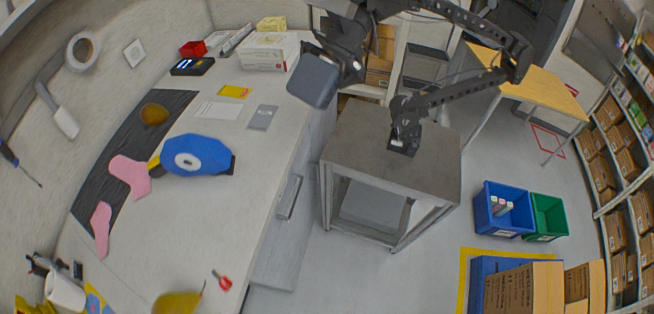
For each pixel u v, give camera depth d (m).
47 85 0.260
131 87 0.613
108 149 0.532
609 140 1.025
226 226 0.413
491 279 0.900
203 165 0.433
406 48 1.577
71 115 0.381
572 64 1.140
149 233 0.392
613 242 0.784
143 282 0.329
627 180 0.759
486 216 1.154
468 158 1.598
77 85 0.378
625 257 0.558
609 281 0.650
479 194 1.306
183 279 0.346
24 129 0.202
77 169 0.433
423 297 1.061
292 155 0.523
